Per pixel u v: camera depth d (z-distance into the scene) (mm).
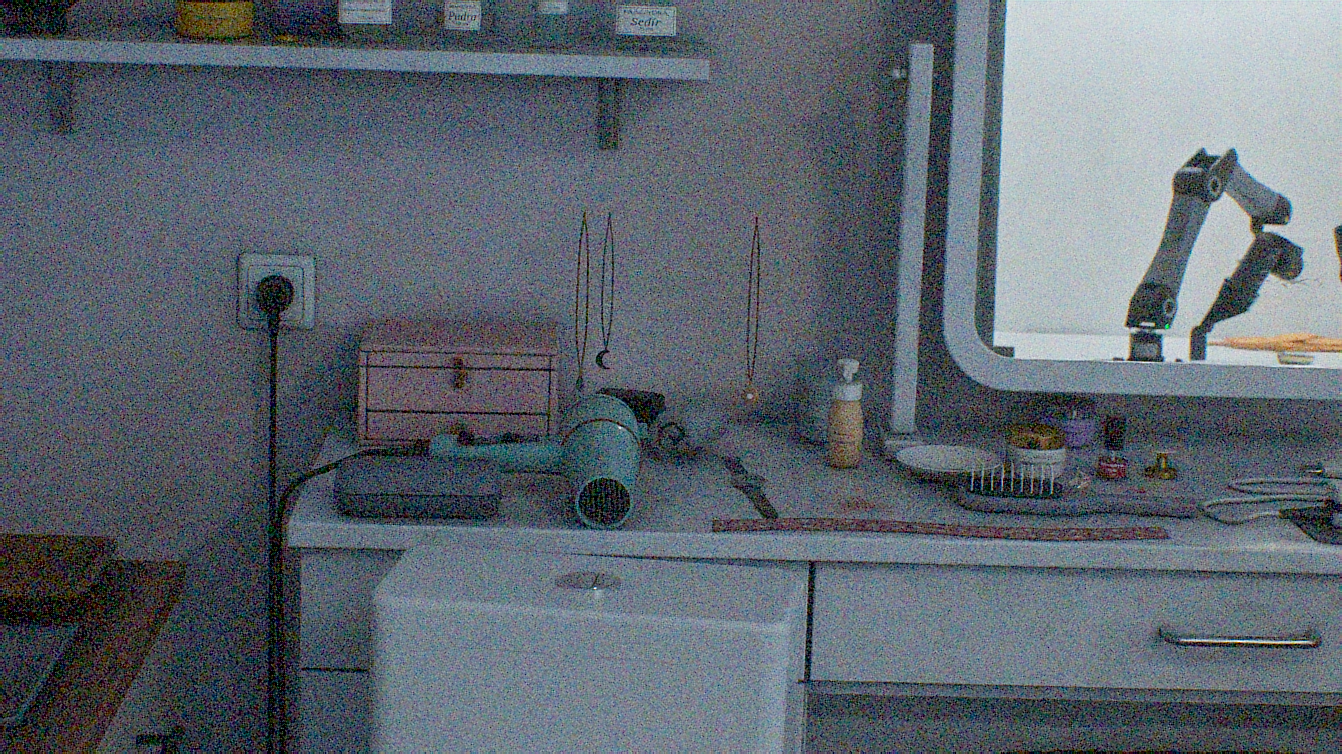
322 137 3016
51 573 2457
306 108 3008
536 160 3025
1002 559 2621
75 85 2999
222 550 3113
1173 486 2848
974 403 3093
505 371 2898
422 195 3031
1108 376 2910
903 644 2655
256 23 2988
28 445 3083
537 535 2608
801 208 3042
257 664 3143
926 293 3065
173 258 3041
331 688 2655
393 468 2621
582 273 3053
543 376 2901
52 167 3017
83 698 2153
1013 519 2699
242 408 3079
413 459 2657
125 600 2409
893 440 2914
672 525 2636
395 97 3008
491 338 2937
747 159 3029
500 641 2319
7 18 2982
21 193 3023
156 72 2997
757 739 2308
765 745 2310
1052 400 3012
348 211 3033
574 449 2677
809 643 2673
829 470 2868
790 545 2614
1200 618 2655
